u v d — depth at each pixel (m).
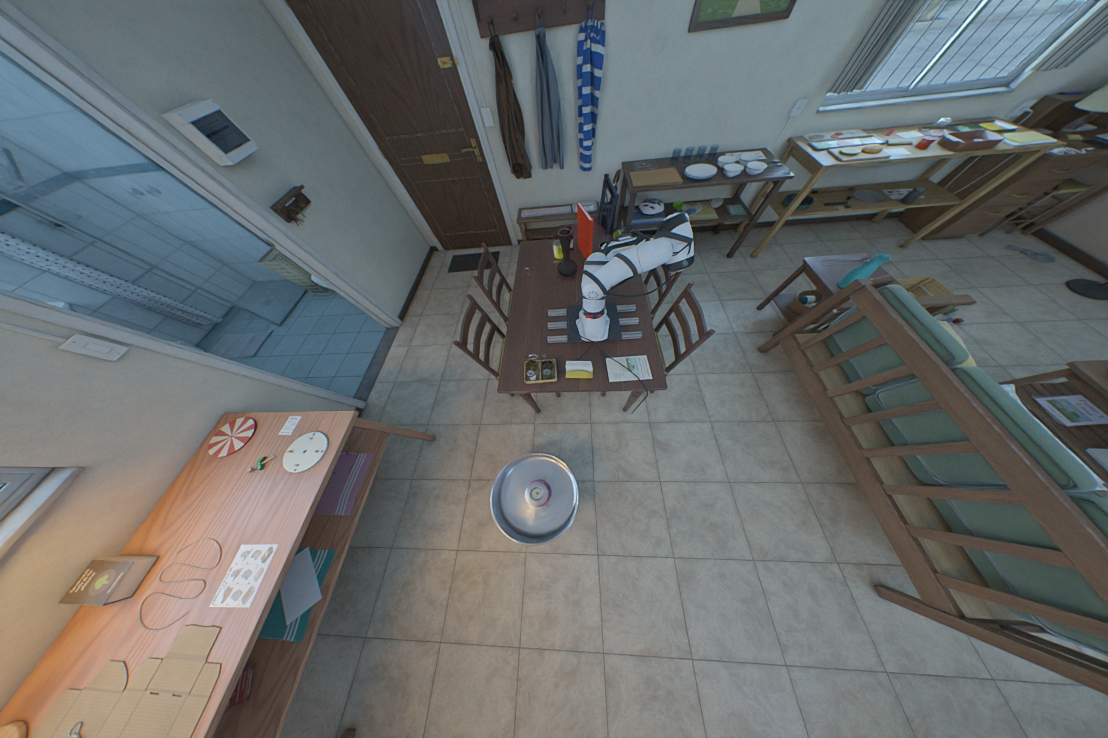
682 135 1.999
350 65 1.659
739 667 1.130
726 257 2.546
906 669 1.085
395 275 2.408
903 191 2.159
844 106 1.838
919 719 1.017
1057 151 1.738
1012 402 0.861
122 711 0.710
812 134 1.972
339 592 1.400
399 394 2.041
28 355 0.792
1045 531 0.771
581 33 1.509
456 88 1.750
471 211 2.595
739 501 1.456
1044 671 1.051
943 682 1.059
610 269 0.880
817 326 1.617
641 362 1.160
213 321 2.510
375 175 2.207
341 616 1.345
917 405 1.058
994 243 2.323
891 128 1.922
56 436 0.830
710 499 1.474
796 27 1.509
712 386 1.838
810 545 1.327
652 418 1.754
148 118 1.026
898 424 1.182
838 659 1.117
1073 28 1.453
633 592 1.292
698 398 1.800
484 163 2.178
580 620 1.255
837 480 1.467
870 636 1.144
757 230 2.726
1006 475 0.838
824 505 1.411
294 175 1.566
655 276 1.665
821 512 1.395
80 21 0.895
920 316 1.073
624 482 1.561
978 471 0.936
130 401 0.968
